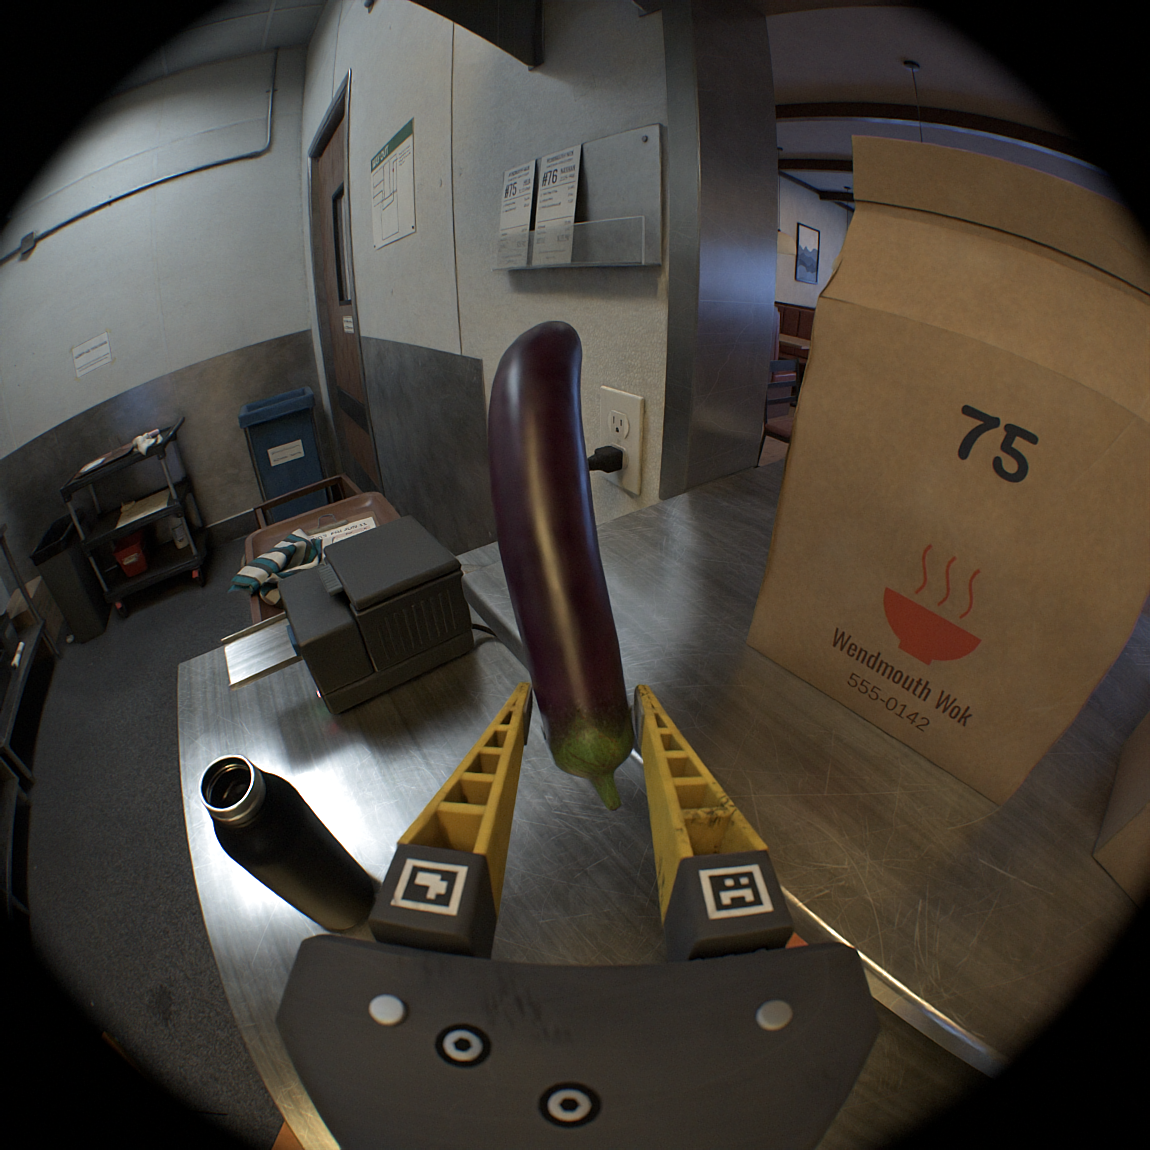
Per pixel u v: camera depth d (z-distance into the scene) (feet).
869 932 0.456
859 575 0.712
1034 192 0.312
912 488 0.590
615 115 1.138
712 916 0.240
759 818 0.651
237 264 6.213
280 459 7.728
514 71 1.343
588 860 1.248
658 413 1.591
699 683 0.899
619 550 1.296
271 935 0.933
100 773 3.732
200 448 7.390
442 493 3.745
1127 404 0.288
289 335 7.551
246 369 7.330
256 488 8.500
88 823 3.088
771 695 0.862
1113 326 0.292
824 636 0.812
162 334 5.902
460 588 1.794
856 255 0.594
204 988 2.126
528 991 0.182
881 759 0.708
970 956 0.359
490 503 3.006
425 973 0.186
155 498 6.747
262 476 7.663
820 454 0.705
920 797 0.626
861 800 0.648
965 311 0.471
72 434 5.357
